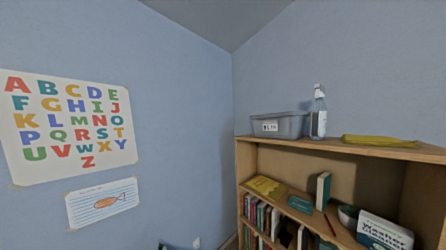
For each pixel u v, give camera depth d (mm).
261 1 688
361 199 548
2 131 420
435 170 300
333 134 619
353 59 534
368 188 526
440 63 383
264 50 889
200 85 967
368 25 490
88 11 538
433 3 382
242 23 833
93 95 564
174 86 824
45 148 482
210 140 1075
